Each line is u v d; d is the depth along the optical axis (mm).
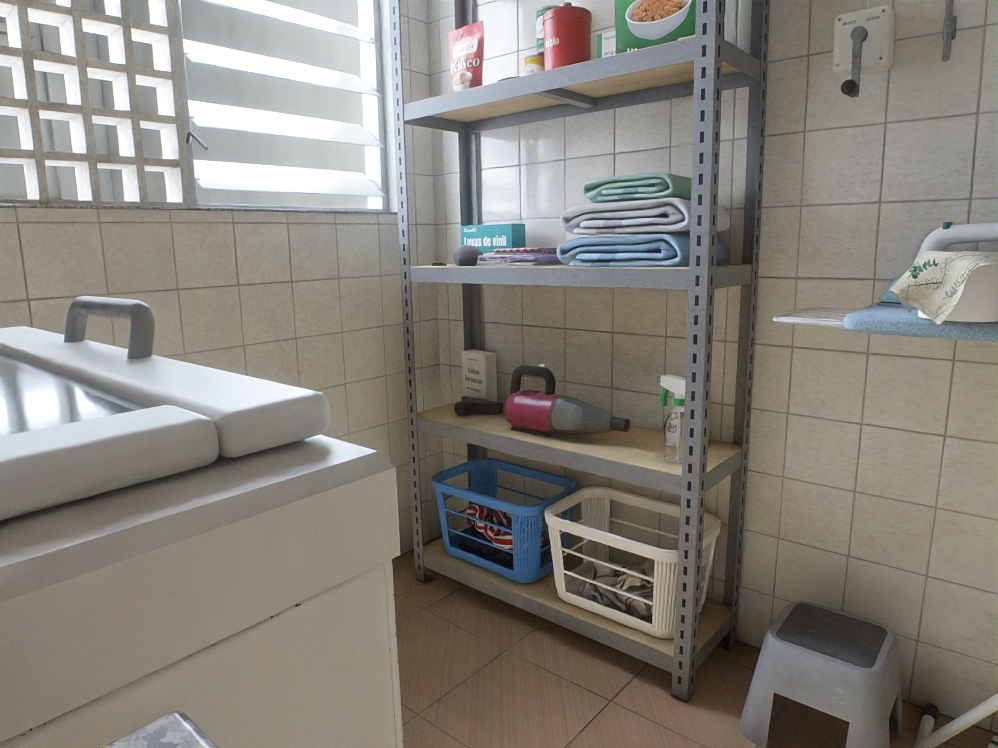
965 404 1229
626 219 1370
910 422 1298
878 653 1209
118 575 211
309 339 1786
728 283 1318
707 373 1279
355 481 283
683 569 1363
